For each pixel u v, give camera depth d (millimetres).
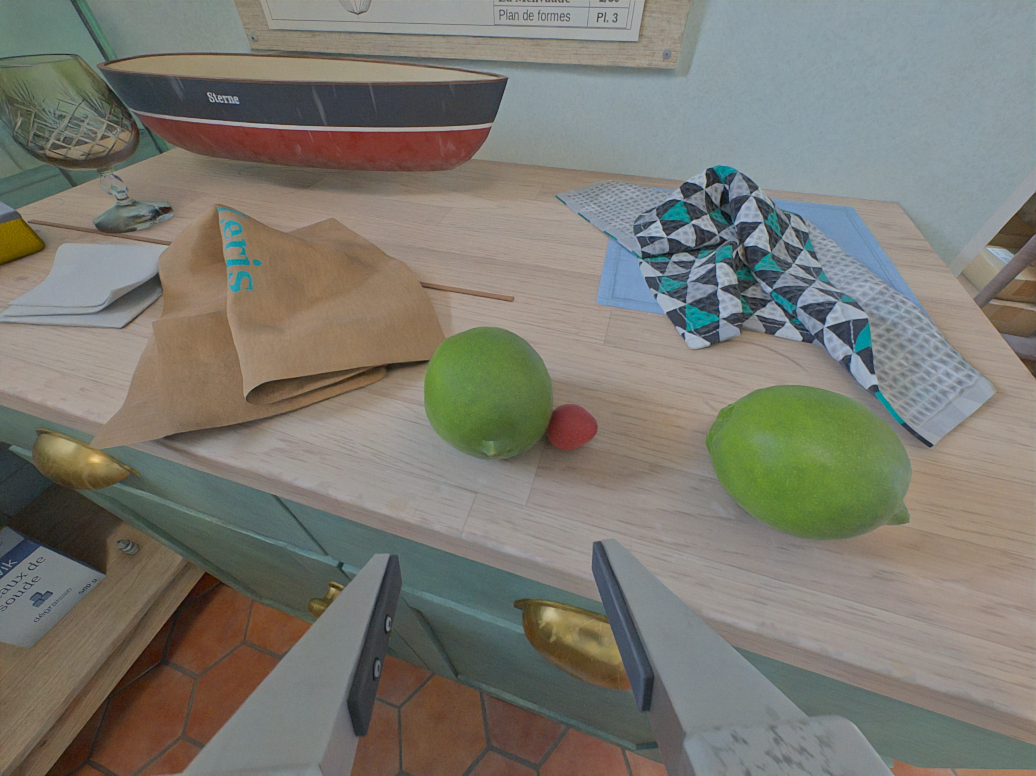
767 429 157
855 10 336
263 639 893
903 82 356
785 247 323
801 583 168
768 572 171
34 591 649
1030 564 172
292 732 58
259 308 255
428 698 820
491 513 190
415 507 192
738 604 163
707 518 187
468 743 773
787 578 169
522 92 449
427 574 284
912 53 343
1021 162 369
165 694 828
